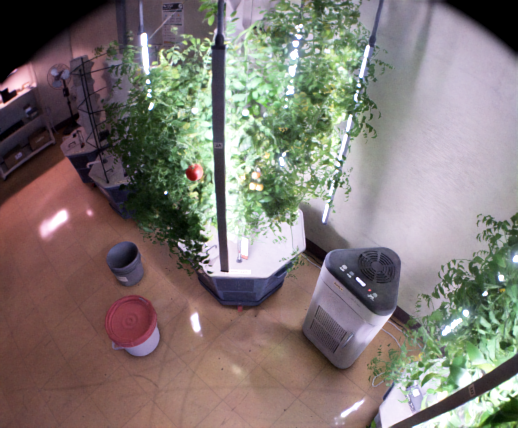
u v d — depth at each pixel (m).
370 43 0.776
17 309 1.966
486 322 0.699
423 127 1.178
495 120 0.892
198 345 1.989
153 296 2.127
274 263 1.707
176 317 2.067
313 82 0.892
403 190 1.515
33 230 2.361
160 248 2.329
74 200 2.563
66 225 2.401
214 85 0.691
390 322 2.177
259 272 1.671
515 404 0.424
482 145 1.024
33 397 1.676
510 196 1.077
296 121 0.989
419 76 0.992
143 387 1.823
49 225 2.396
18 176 2.798
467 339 0.876
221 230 1.214
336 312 1.625
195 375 1.895
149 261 2.264
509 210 1.125
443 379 0.996
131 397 1.784
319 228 2.184
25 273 2.129
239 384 1.894
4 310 1.946
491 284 0.674
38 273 2.139
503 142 0.935
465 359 0.809
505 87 0.743
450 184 1.288
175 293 2.152
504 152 0.963
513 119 0.822
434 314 1.072
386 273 1.476
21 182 2.732
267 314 2.134
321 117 1.080
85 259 2.235
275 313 2.142
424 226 1.571
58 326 1.945
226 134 0.918
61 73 2.519
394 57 0.993
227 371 1.926
